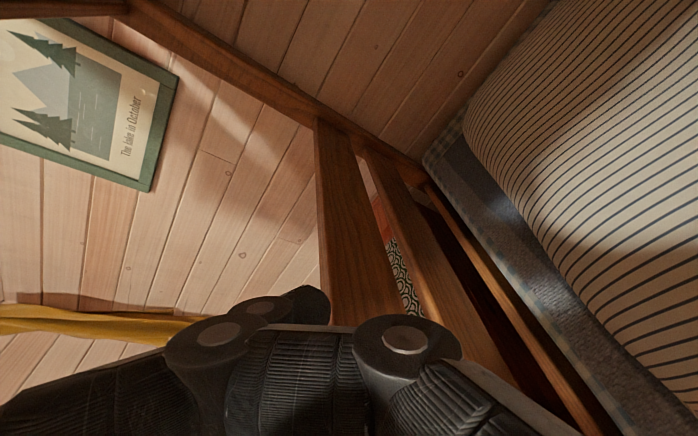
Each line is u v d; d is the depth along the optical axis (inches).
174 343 2.18
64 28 22.98
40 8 14.04
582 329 13.64
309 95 28.83
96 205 34.65
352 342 2.12
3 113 26.57
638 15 12.83
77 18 23.34
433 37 28.34
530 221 15.23
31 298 43.11
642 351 9.97
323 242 13.25
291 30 26.14
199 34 22.58
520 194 15.81
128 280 43.80
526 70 17.32
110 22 23.89
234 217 39.07
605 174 11.65
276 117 31.09
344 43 27.62
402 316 2.54
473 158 24.61
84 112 27.56
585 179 12.28
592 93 13.70
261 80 25.38
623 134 11.75
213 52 23.46
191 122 30.06
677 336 9.03
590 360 12.97
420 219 23.11
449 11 27.10
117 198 34.47
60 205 33.92
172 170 33.23
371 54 28.48
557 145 14.13
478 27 28.38
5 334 38.59
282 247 44.30
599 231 11.23
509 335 24.99
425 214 37.17
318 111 27.97
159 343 45.60
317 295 4.63
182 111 29.21
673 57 11.35
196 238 40.46
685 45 11.10
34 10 13.77
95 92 26.62
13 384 37.27
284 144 33.27
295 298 4.35
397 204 22.54
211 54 23.53
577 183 12.53
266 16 25.18
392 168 30.34
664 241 9.42
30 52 24.00
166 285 45.85
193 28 22.44
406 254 17.76
